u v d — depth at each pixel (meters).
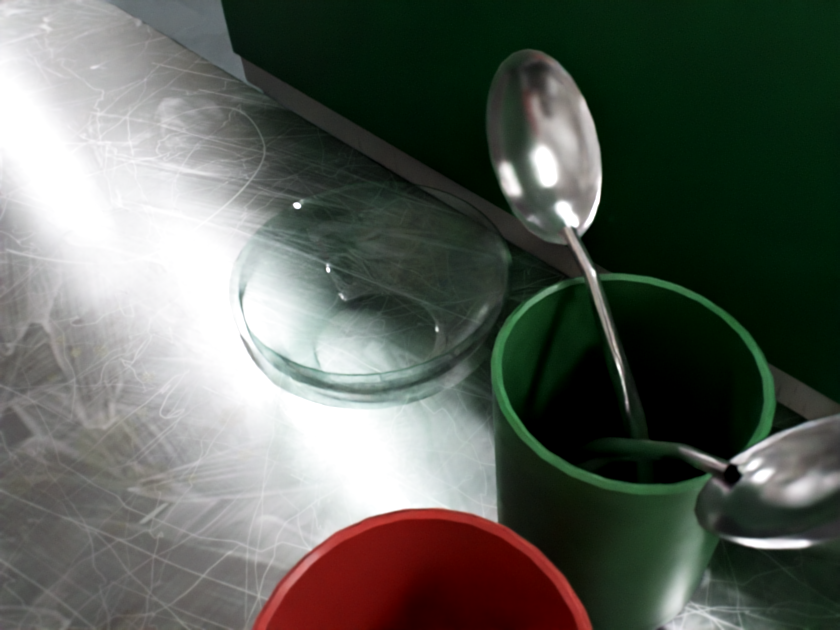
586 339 0.285
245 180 0.476
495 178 0.578
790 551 0.302
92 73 0.569
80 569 0.307
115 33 0.610
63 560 0.310
